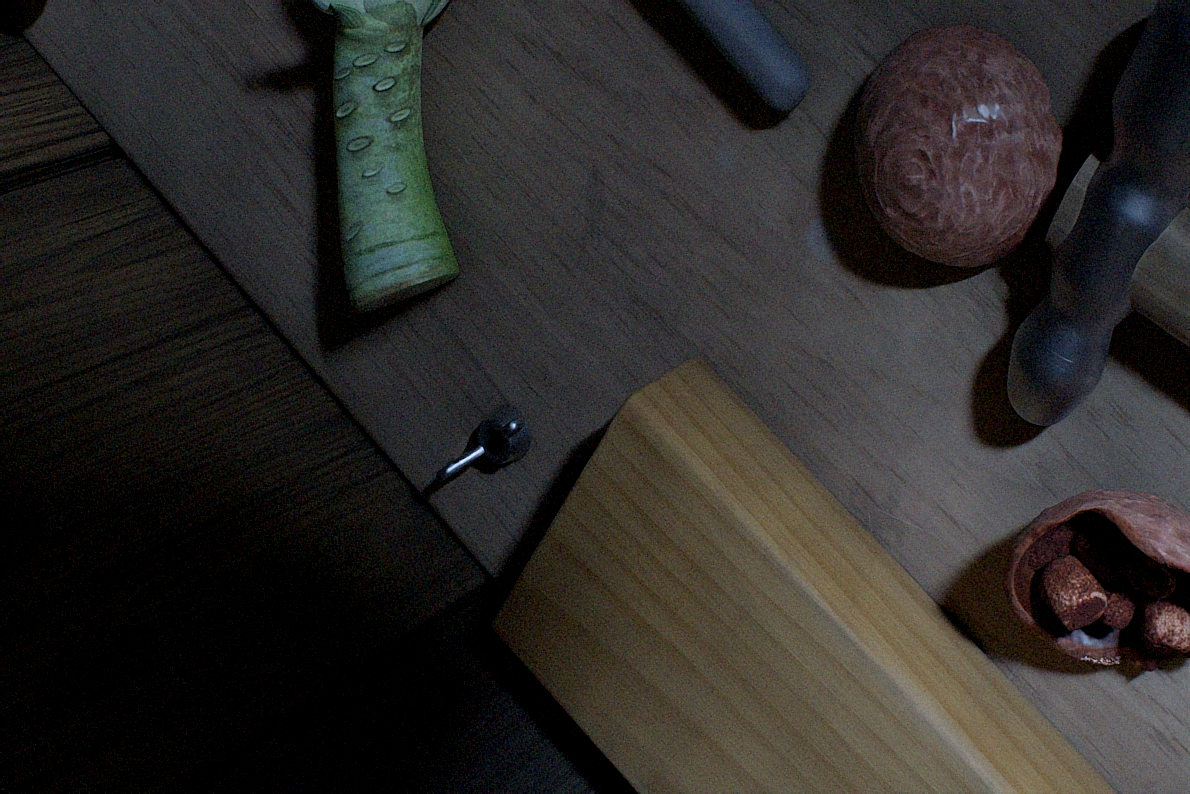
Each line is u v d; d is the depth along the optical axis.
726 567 0.563
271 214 0.677
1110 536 0.515
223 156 0.682
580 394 0.624
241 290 0.700
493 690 0.640
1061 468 0.542
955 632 0.567
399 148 0.615
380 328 0.663
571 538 0.591
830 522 0.573
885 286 0.557
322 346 0.679
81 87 0.711
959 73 0.508
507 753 0.626
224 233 0.691
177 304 0.680
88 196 0.692
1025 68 0.510
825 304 0.569
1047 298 0.514
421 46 0.614
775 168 0.567
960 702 0.548
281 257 0.679
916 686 0.544
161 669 0.581
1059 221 0.500
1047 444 0.542
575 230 0.610
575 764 0.637
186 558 0.612
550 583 0.599
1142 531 0.495
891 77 0.518
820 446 0.581
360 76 0.607
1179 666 0.537
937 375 0.555
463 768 0.614
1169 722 0.543
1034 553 0.526
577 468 0.632
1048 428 0.541
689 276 0.592
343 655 0.618
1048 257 0.529
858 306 0.563
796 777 0.567
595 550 0.587
